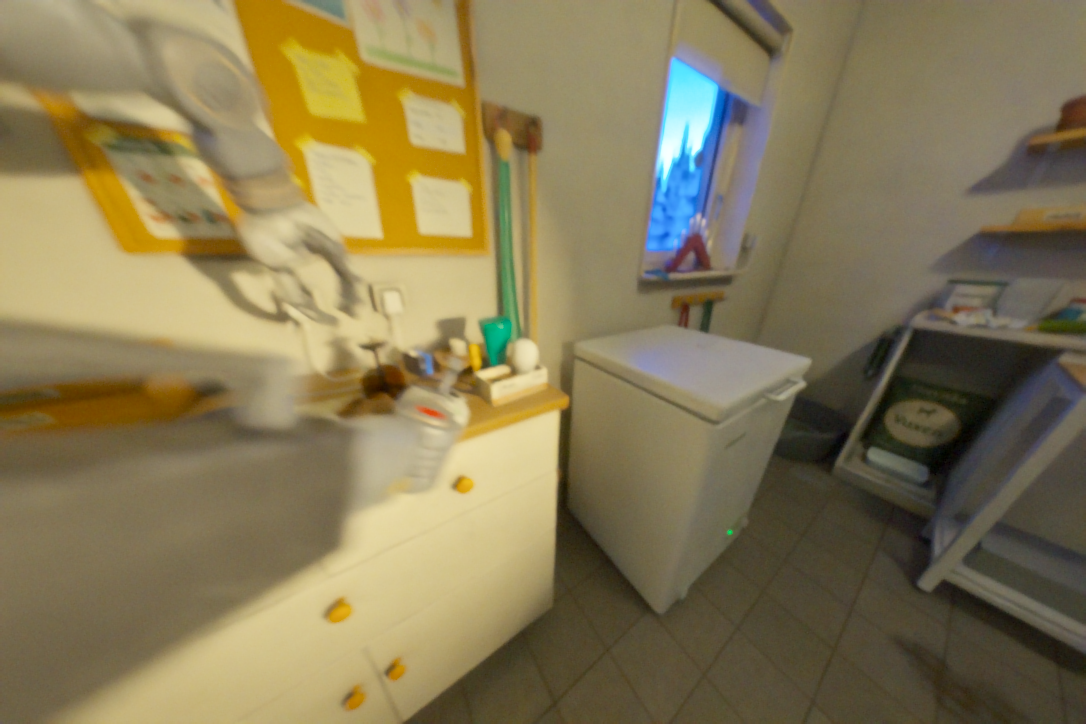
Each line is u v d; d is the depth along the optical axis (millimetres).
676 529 786
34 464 73
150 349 99
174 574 90
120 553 79
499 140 680
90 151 423
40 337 79
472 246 772
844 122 1570
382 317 720
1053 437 770
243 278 562
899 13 1357
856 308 1683
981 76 1226
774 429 925
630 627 931
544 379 621
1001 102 1202
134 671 83
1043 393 938
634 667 842
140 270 491
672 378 726
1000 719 760
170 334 534
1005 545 954
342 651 518
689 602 1001
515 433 573
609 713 758
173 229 488
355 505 157
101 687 78
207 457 96
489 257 819
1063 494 1007
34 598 67
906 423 1473
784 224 1777
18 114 391
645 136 977
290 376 141
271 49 482
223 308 561
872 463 1426
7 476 65
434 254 722
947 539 1080
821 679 826
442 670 707
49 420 411
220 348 120
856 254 1637
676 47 967
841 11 1357
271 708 477
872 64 1452
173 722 398
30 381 429
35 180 414
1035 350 1233
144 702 370
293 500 124
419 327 778
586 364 968
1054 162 1140
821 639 911
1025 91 1158
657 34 875
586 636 908
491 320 631
